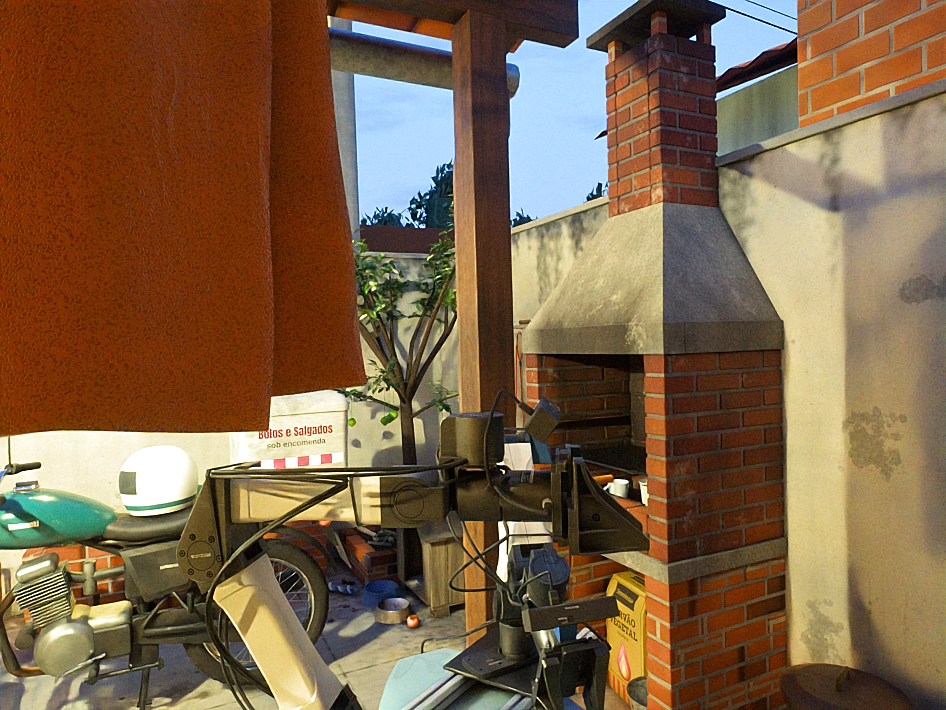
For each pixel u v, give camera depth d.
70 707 2.630
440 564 3.378
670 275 2.037
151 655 2.502
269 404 0.260
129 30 0.224
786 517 2.150
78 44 0.213
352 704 0.766
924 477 1.757
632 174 2.374
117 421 0.216
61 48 0.211
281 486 0.729
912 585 1.795
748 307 2.107
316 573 2.805
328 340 0.304
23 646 2.318
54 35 0.211
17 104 0.211
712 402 2.004
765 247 2.188
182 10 0.250
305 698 0.726
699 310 2.002
